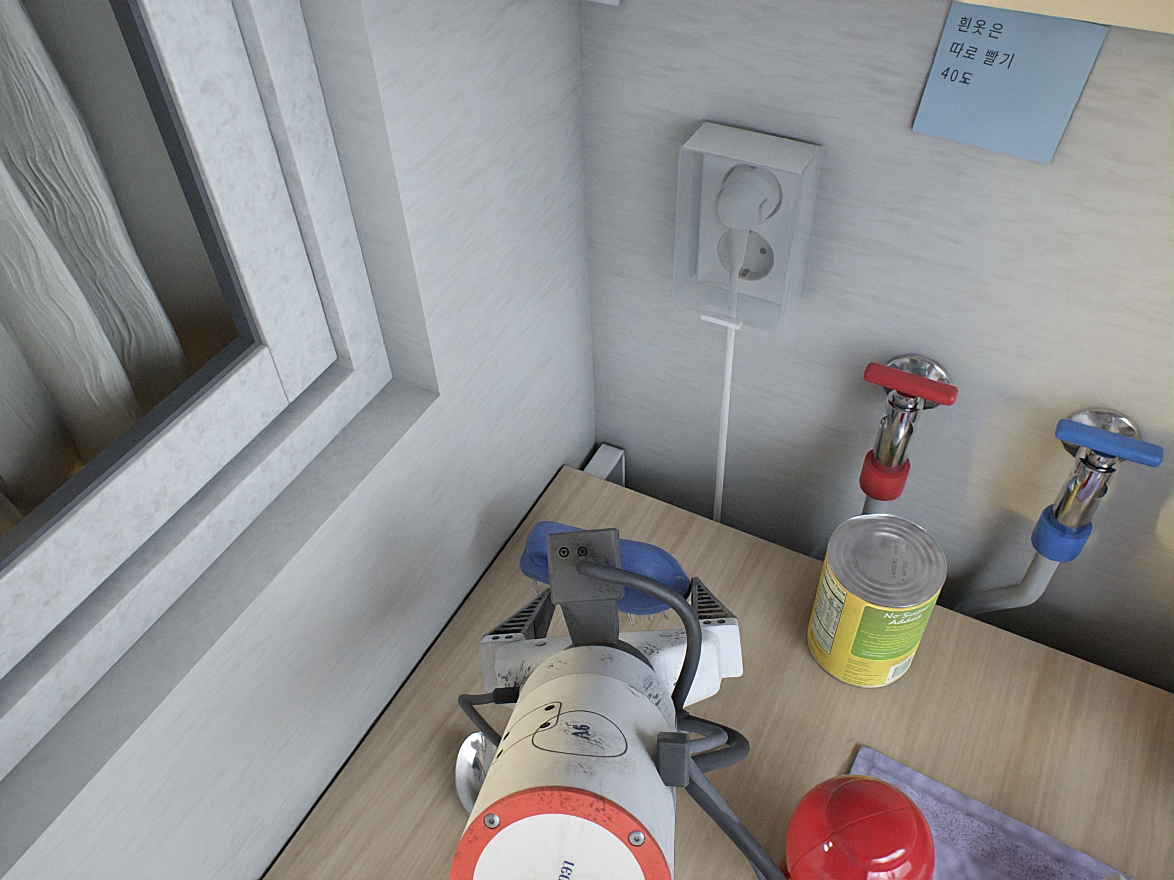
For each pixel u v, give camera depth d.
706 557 0.754
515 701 0.507
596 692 0.406
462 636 0.713
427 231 0.534
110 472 0.455
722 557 0.753
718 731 0.419
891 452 0.652
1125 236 0.532
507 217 0.608
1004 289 0.588
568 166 0.661
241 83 0.443
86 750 0.446
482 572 0.755
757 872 0.364
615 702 0.401
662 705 0.433
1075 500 0.604
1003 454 0.672
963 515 0.728
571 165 0.665
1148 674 0.744
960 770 0.625
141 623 0.485
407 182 0.503
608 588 0.474
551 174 0.643
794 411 0.742
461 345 0.609
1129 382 0.589
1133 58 0.473
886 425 0.641
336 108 0.481
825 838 0.491
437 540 0.667
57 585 0.442
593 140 0.665
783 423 0.756
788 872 0.528
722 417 0.739
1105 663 0.758
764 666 0.685
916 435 0.699
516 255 0.636
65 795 0.431
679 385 0.786
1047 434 0.643
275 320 0.516
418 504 0.626
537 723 0.384
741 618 0.713
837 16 0.529
